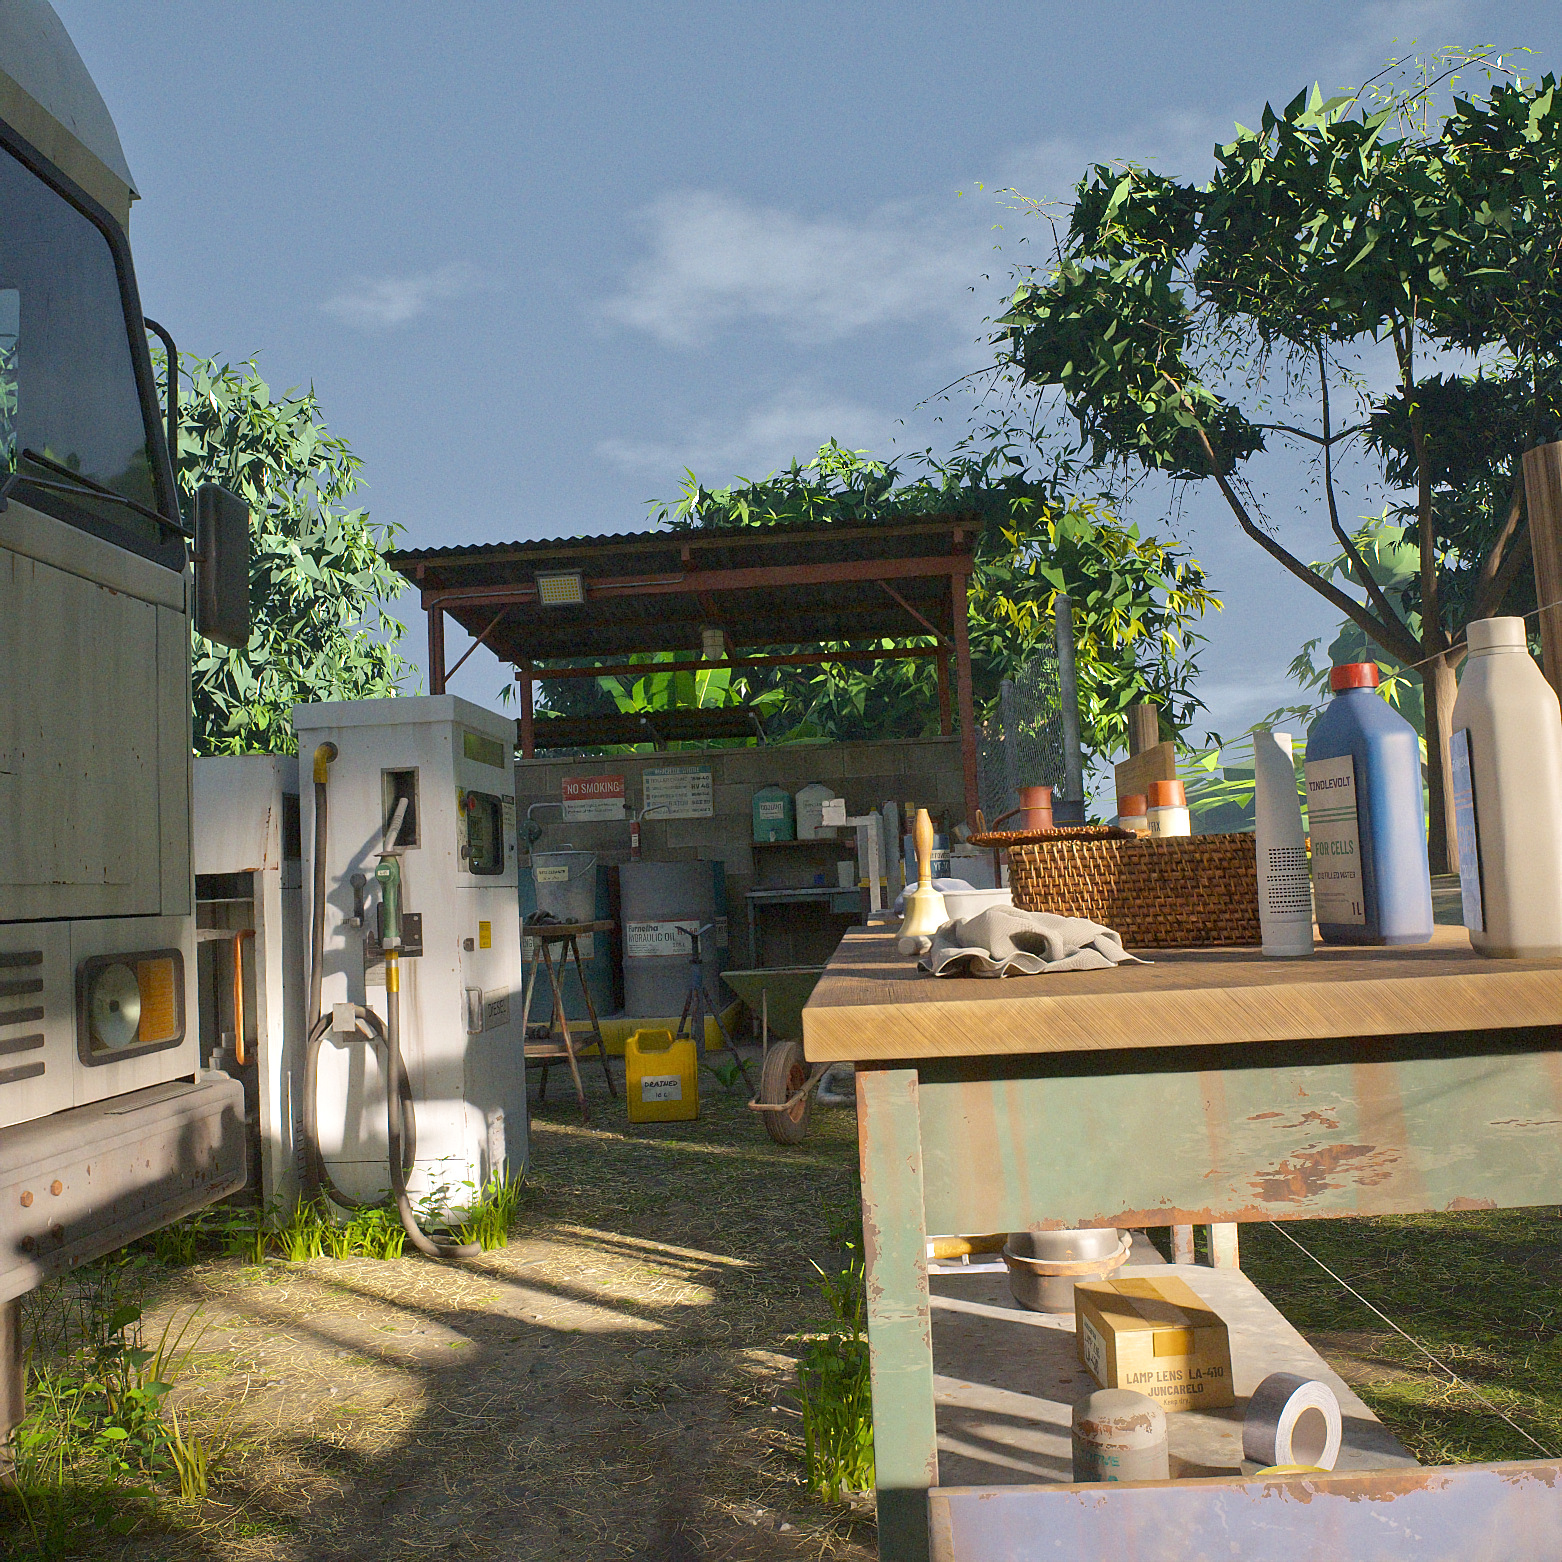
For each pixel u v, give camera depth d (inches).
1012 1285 79.98
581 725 424.78
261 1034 146.70
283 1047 149.99
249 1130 149.69
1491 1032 35.01
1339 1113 35.13
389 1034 142.97
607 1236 146.14
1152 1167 35.37
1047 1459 58.31
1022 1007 33.20
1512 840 35.73
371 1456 89.43
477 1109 151.45
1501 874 35.84
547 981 313.26
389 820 150.83
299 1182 151.76
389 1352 110.66
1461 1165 34.81
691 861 315.57
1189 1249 97.68
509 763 173.66
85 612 84.91
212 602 110.43
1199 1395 62.71
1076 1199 35.44
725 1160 184.32
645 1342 110.79
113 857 86.42
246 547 116.18
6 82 86.82
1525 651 37.45
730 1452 87.97
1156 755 102.81
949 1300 81.65
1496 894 35.96
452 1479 85.39
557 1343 111.44
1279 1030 32.73
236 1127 96.22
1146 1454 50.83
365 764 150.49
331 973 149.02
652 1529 77.47
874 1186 34.29
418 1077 147.50
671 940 312.16
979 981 38.62
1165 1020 32.94
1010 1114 35.72
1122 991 33.20
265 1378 104.63
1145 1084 35.54
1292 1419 51.68
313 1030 146.23
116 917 98.17
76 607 83.92
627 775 365.46
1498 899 35.90
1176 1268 85.38
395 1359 108.59
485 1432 92.79
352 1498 82.96
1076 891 50.70
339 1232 143.50
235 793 151.30
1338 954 41.23
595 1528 77.88
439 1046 147.60
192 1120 89.66
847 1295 114.09
